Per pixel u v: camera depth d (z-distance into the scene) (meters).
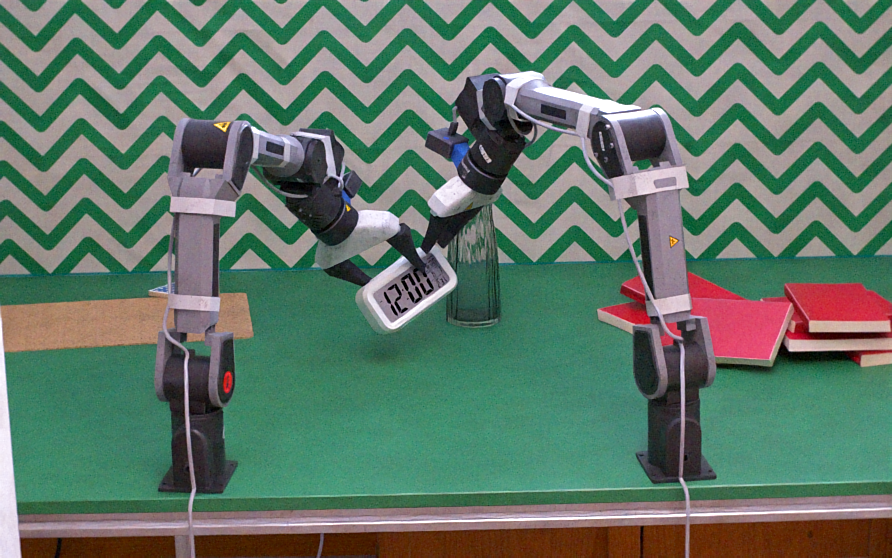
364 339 3.446
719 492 2.863
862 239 3.794
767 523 4.069
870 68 3.715
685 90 3.723
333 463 2.963
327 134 3.227
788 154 3.754
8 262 3.791
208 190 2.849
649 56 3.707
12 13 3.677
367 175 3.757
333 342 3.435
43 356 3.398
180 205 2.853
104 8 3.677
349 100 3.723
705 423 3.073
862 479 2.868
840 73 3.717
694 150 3.750
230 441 3.046
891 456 2.940
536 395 3.194
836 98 3.728
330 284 3.719
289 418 3.126
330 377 3.284
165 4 3.676
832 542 4.080
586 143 3.746
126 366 3.348
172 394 2.883
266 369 3.323
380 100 3.723
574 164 3.755
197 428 2.867
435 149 3.230
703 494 2.864
